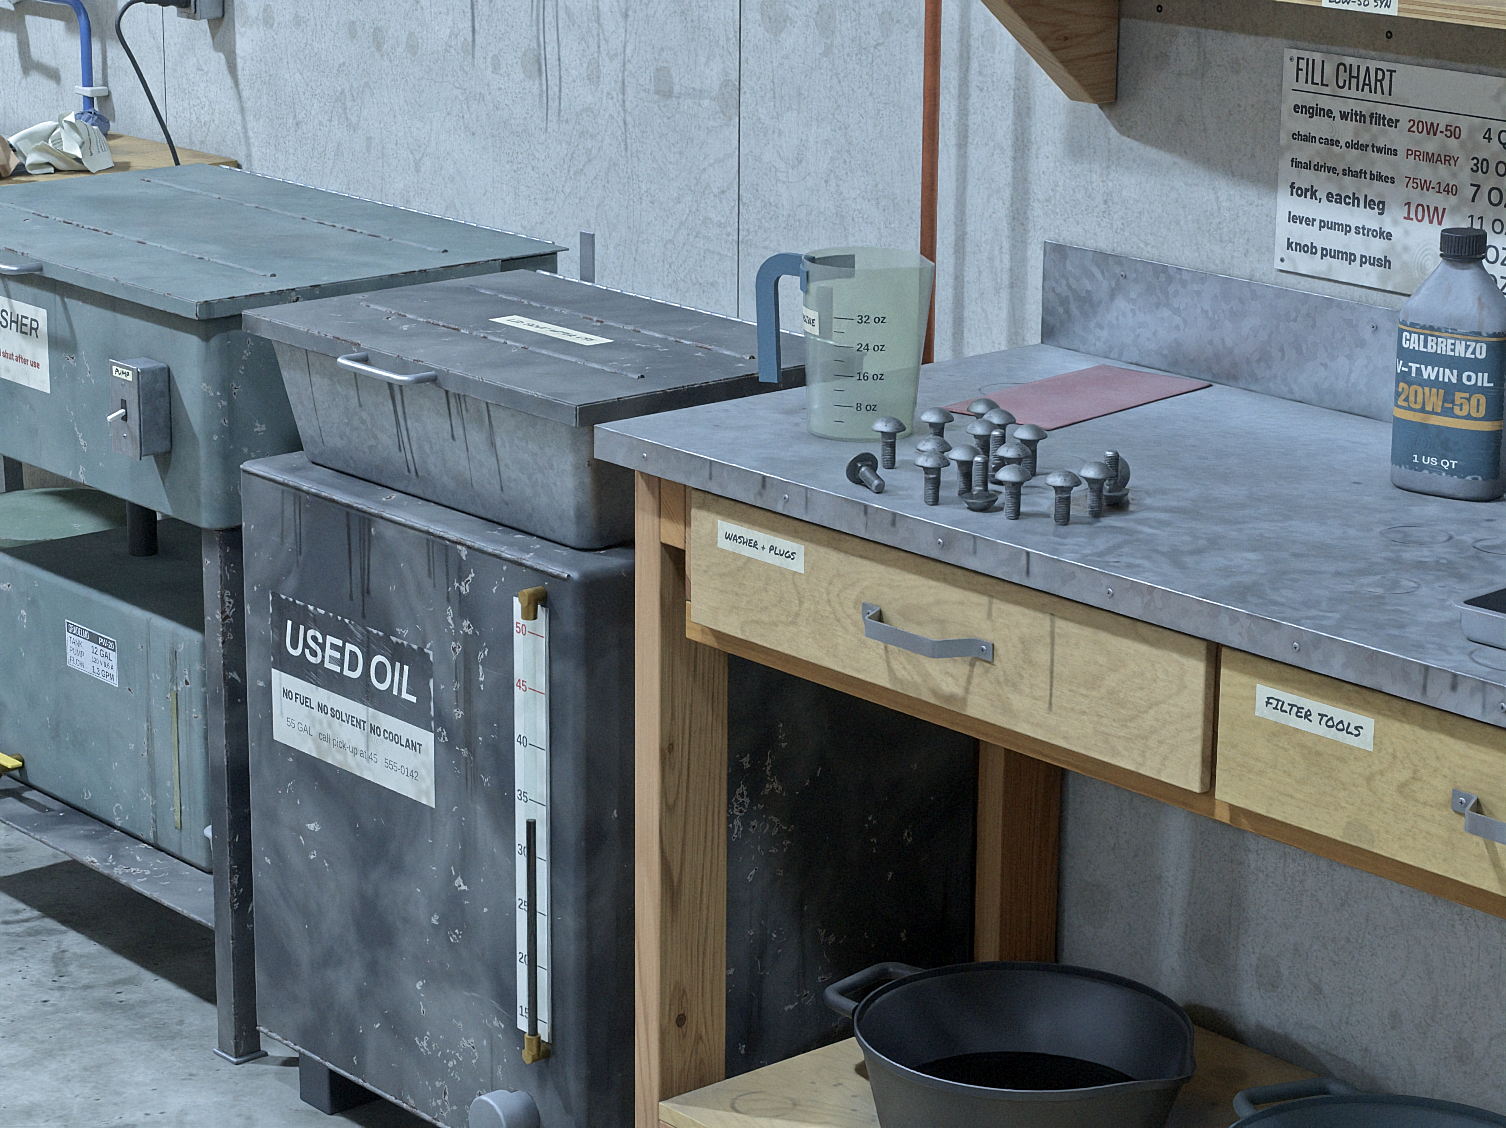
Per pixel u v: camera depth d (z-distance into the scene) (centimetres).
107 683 454.3
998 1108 344.1
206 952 462.4
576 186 444.0
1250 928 379.2
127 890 483.5
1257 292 363.1
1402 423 326.0
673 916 361.6
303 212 456.5
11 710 474.4
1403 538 311.6
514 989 378.7
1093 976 372.1
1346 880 368.0
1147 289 374.3
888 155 401.2
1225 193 364.9
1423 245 346.5
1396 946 364.4
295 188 473.5
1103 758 307.0
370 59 472.2
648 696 355.6
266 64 490.5
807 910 389.2
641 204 435.1
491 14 451.1
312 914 406.1
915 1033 370.3
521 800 371.6
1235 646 291.2
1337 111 351.7
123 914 475.0
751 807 380.6
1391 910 364.1
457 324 391.4
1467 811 273.5
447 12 457.9
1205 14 362.9
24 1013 442.7
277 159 492.3
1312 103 353.9
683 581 353.3
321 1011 408.0
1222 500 323.7
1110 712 305.4
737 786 378.7
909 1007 369.8
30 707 470.3
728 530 339.4
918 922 400.8
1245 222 363.5
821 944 391.6
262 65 491.3
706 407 357.1
